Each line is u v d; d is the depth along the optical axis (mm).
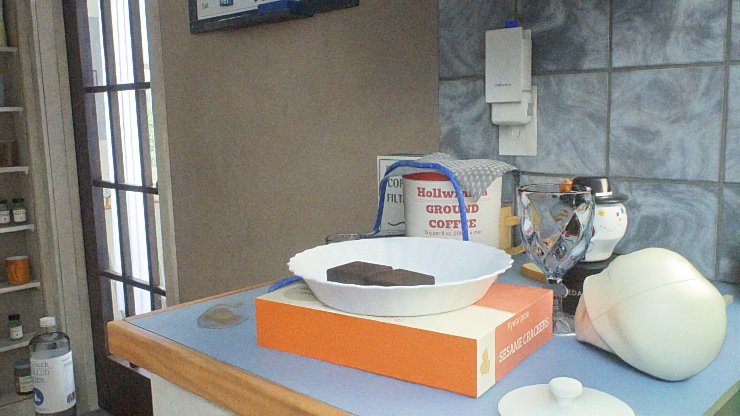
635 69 1007
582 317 707
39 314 2701
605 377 643
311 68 1501
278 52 1571
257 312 746
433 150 1295
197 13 1756
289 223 1621
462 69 1215
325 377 662
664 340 593
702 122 950
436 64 1265
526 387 615
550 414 557
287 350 728
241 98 1689
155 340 781
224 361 713
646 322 599
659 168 999
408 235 997
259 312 744
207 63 1771
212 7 1708
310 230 1571
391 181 1133
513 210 1181
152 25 1903
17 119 2604
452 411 581
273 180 1642
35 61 2491
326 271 744
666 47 971
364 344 667
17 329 2626
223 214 1807
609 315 641
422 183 951
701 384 621
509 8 1135
